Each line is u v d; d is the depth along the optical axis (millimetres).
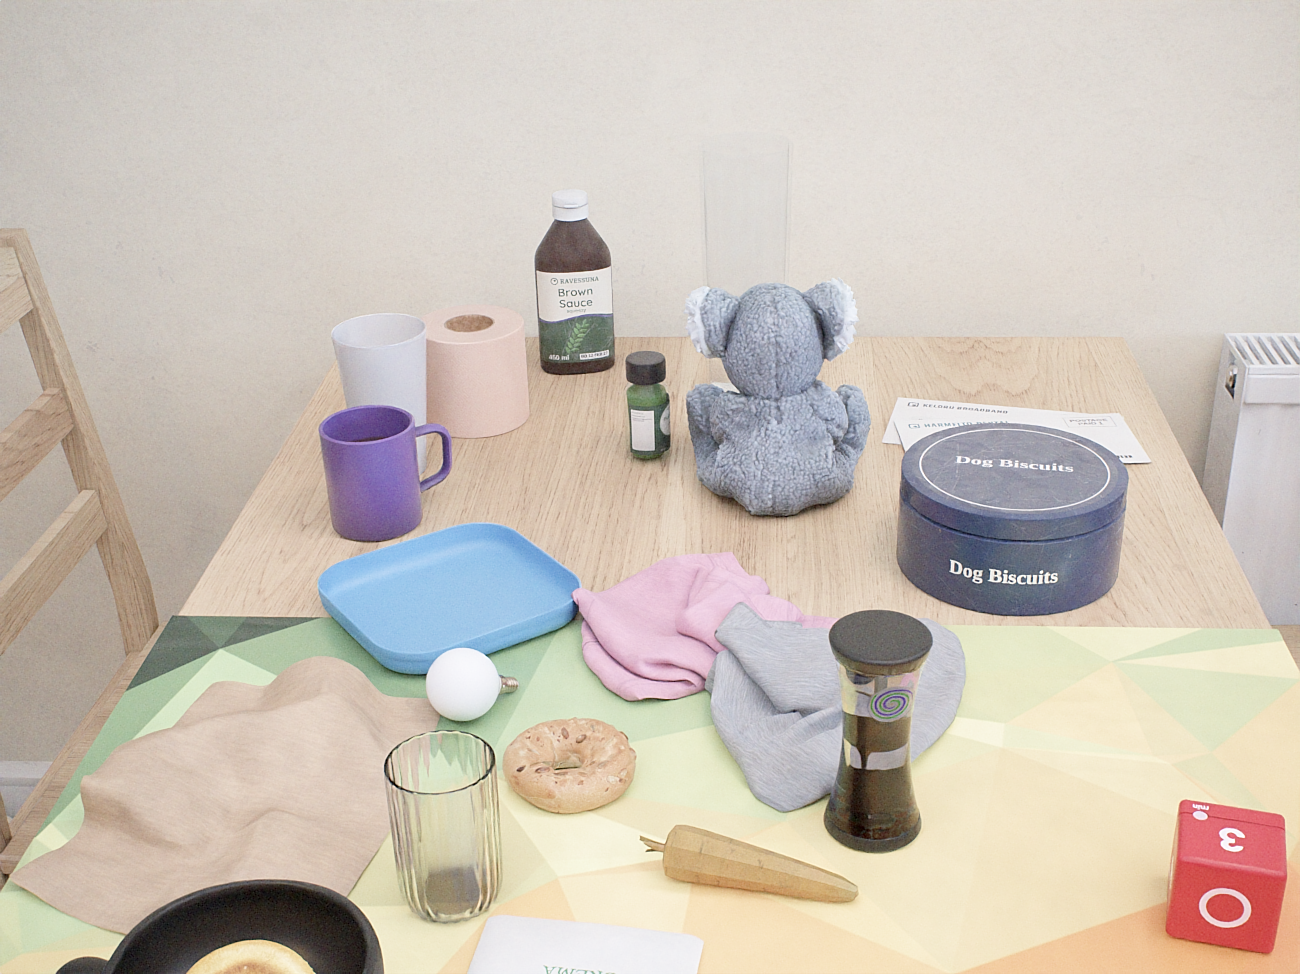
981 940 975
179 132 1825
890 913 998
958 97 1749
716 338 1436
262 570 1398
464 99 1786
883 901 1008
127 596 1867
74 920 1013
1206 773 1112
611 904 1012
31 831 1575
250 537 1452
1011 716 1177
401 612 1325
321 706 1149
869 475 1526
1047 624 1287
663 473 1542
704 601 1250
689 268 1856
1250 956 957
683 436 1613
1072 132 1757
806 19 1723
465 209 1842
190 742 1129
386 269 1881
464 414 1610
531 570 1376
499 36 1753
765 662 1191
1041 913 995
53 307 1932
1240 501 1808
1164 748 1139
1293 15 1687
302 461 1587
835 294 1422
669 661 1210
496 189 1829
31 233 1891
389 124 1804
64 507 2055
